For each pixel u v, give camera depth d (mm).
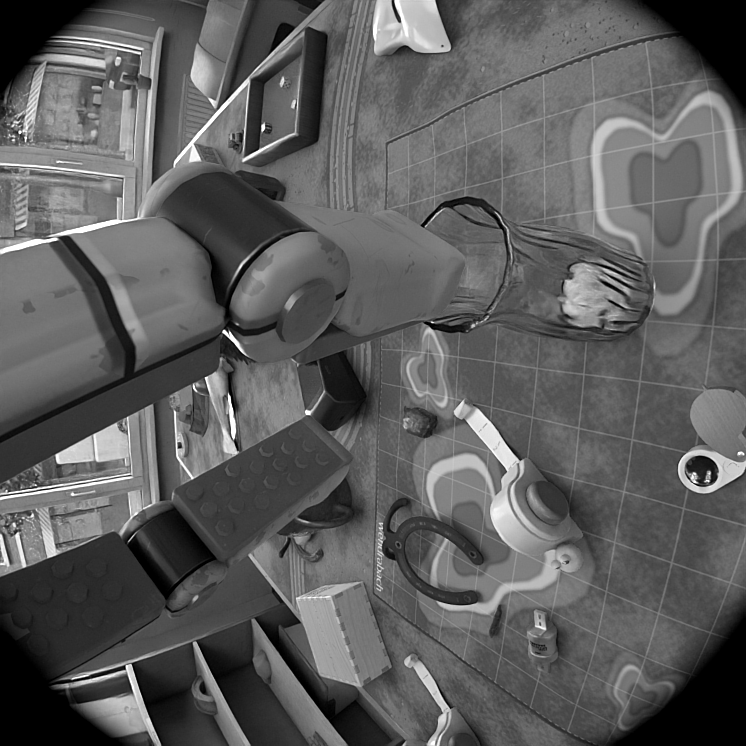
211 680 1800
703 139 250
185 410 1220
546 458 371
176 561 59
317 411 568
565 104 330
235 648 2211
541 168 356
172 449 2378
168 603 57
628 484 312
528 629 365
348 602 594
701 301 264
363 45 549
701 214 259
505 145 383
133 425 2247
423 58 461
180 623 2536
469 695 457
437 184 457
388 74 512
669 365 285
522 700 391
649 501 299
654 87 270
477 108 403
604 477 328
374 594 595
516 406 394
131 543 60
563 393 355
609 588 323
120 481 2235
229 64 1363
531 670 385
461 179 429
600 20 295
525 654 392
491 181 400
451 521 469
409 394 514
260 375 895
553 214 351
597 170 316
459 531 460
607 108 303
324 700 1858
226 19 1288
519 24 357
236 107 948
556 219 349
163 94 2038
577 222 335
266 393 875
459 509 458
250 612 2751
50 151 1791
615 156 303
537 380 375
